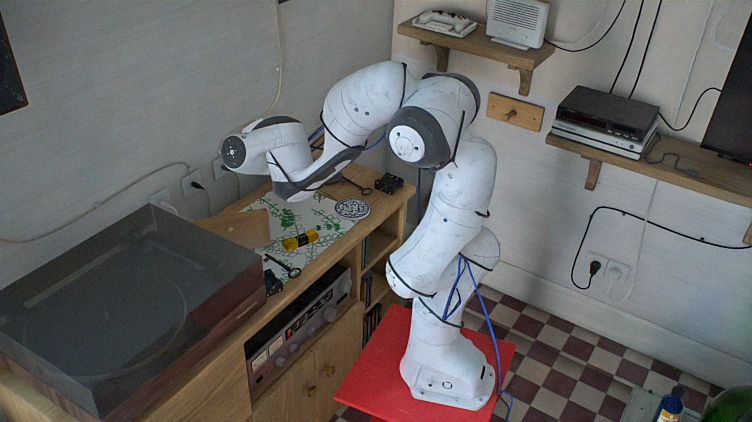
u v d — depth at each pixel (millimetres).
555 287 2449
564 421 2106
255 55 1732
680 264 2133
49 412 1193
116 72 1377
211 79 1624
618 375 2278
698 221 2028
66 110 1308
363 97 1127
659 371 2303
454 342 1410
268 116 1873
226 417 1441
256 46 1723
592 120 1801
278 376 1629
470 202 1139
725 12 1670
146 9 1386
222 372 1361
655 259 2174
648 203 2090
